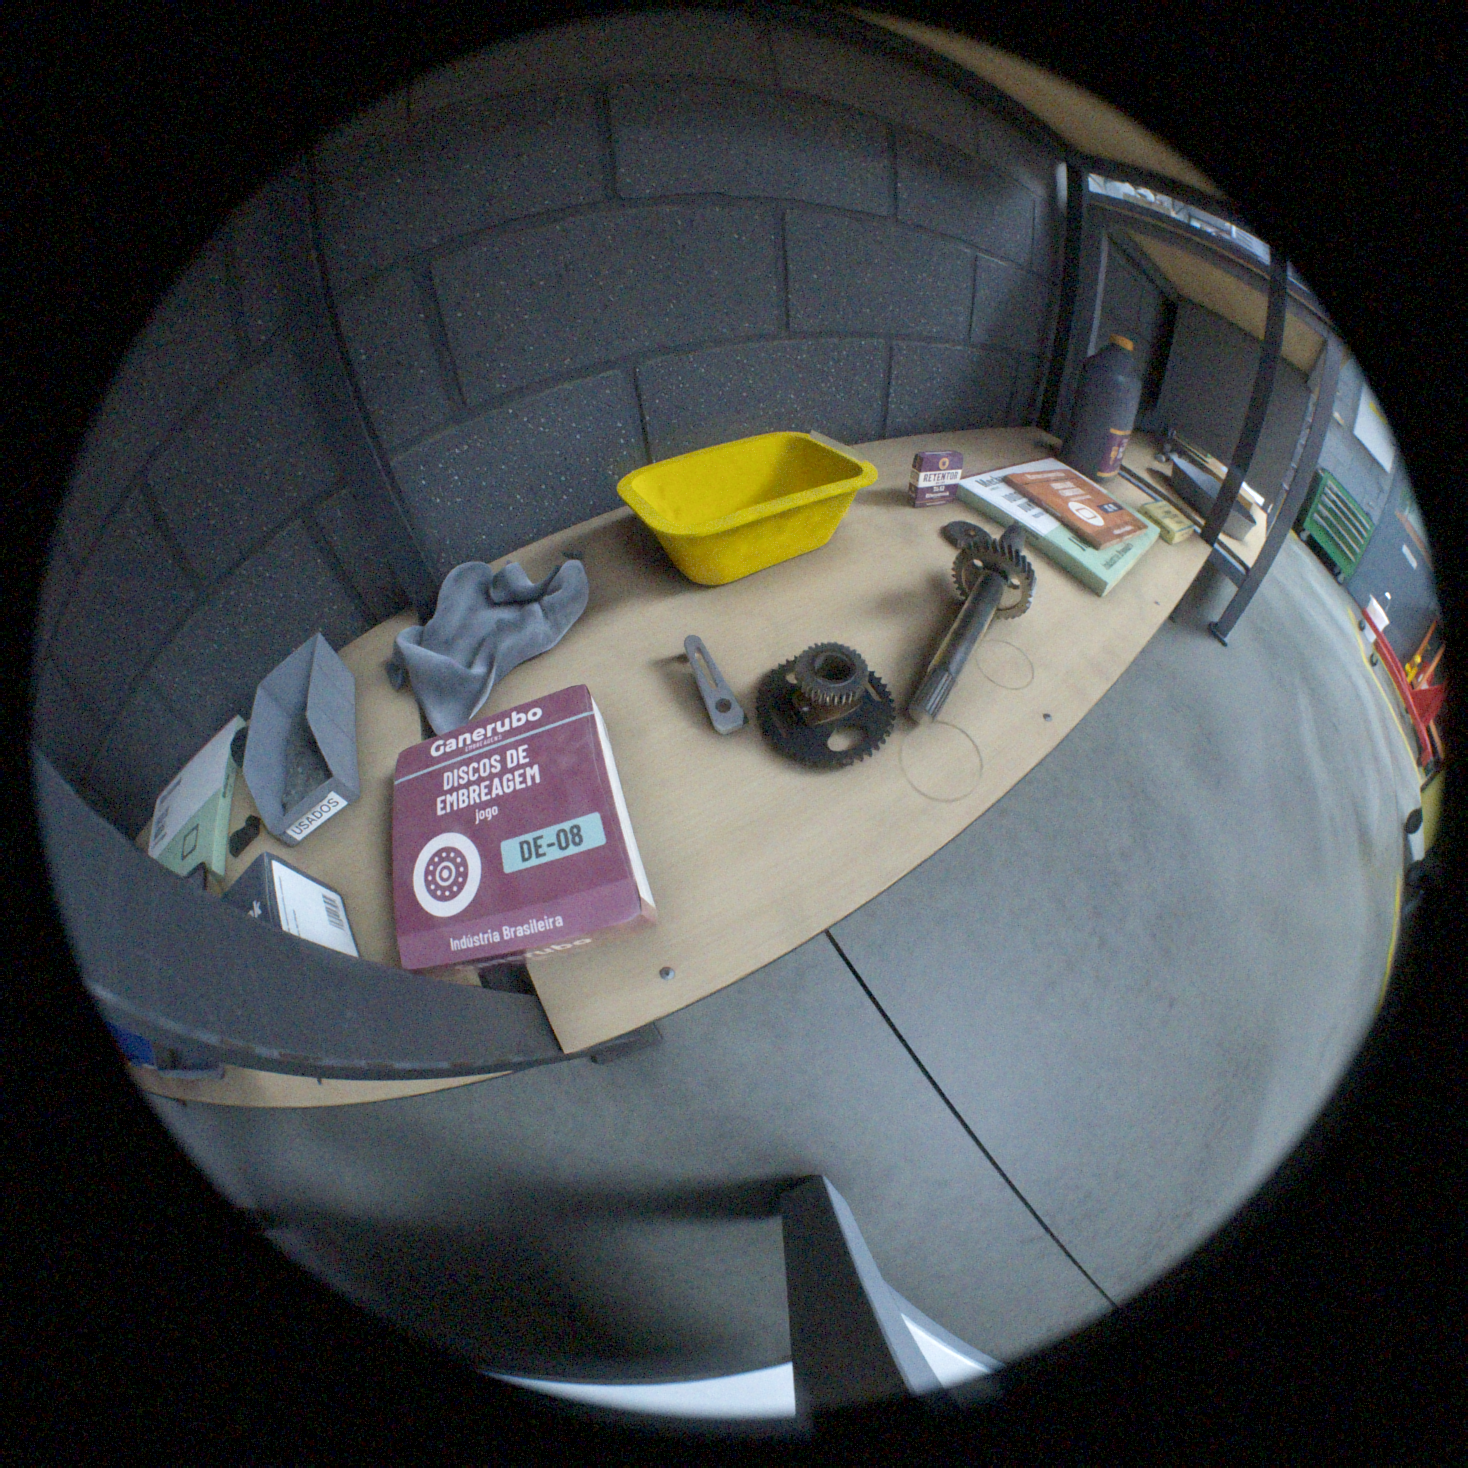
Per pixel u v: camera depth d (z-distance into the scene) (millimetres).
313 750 287
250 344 123
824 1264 106
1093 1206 134
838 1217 159
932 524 458
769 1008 363
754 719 315
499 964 204
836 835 262
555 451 436
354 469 271
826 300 422
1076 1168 185
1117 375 402
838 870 250
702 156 210
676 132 172
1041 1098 259
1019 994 337
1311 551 1198
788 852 258
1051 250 394
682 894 246
